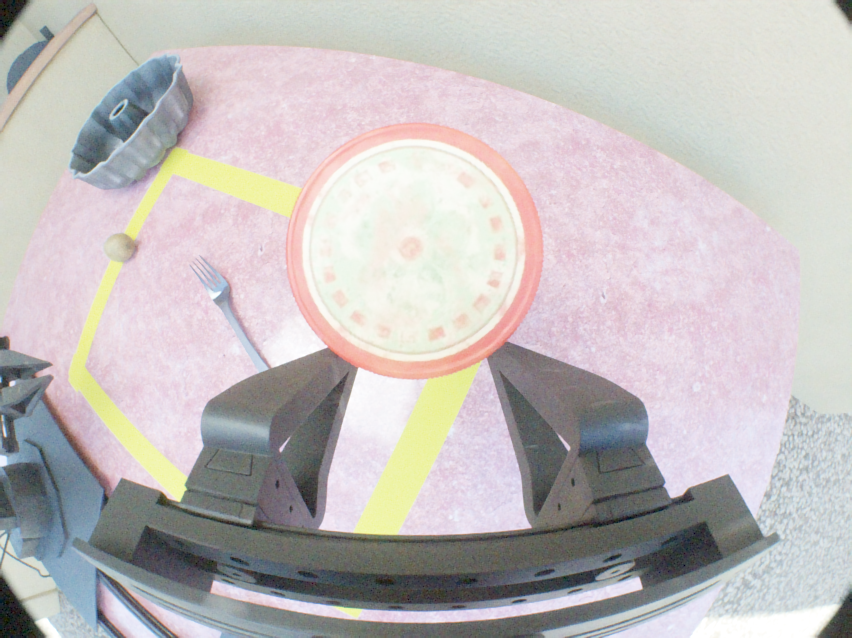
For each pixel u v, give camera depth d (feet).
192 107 1.465
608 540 0.169
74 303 1.224
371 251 0.357
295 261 0.359
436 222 0.353
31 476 0.827
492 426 1.039
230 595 0.899
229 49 1.586
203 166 1.339
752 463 0.924
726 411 0.990
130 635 0.776
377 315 0.364
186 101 1.303
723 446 0.959
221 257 1.217
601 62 1.299
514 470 1.002
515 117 1.309
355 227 0.354
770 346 1.030
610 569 0.184
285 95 1.412
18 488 0.691
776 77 0.751
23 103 1.399
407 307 0.363
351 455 1.034
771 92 0.831
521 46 1.437
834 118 0.643
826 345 1.841
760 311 1.068
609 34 1.128
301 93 1.407
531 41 1.380
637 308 1.102
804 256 1.416
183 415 1.077
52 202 1.442
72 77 1.869
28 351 1.179
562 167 1.243
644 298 1.109
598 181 1.224
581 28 1.174
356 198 0.351
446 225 0.353
